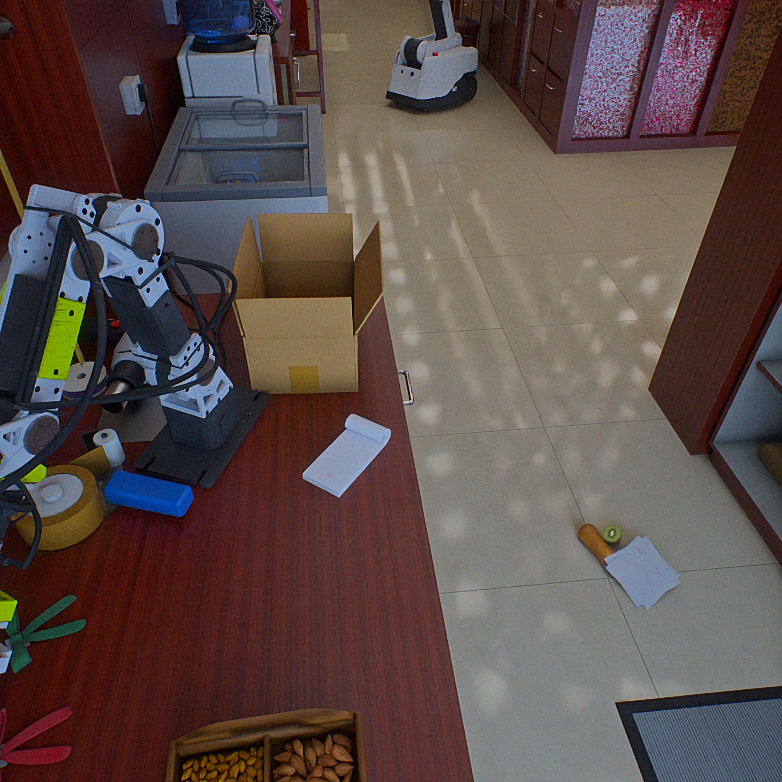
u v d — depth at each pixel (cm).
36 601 79.0
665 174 403.2
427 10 778.7
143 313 77.7
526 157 424.3
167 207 180.3
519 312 285.1
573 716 153.9
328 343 102.1
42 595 79.6
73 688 71.0
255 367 104.7
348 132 458.4
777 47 167.0
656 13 384.4
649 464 215.9
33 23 97.5
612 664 163.6
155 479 88.5
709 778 143.9
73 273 63.7
